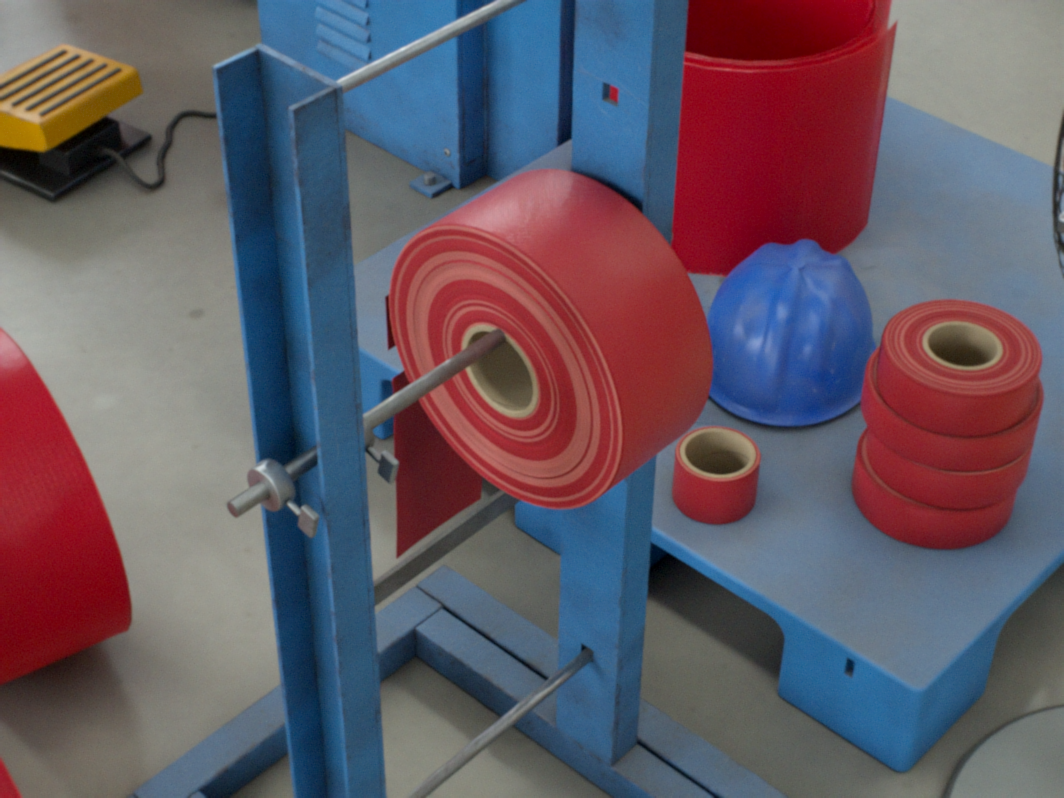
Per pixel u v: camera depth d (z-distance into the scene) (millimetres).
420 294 1619
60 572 1989
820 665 2095
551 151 2805
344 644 1527
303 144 1224
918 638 2060
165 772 2019
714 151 2446
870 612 2090
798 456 2288
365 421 1459
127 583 2038
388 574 1695
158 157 3020
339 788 1739
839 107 2459
